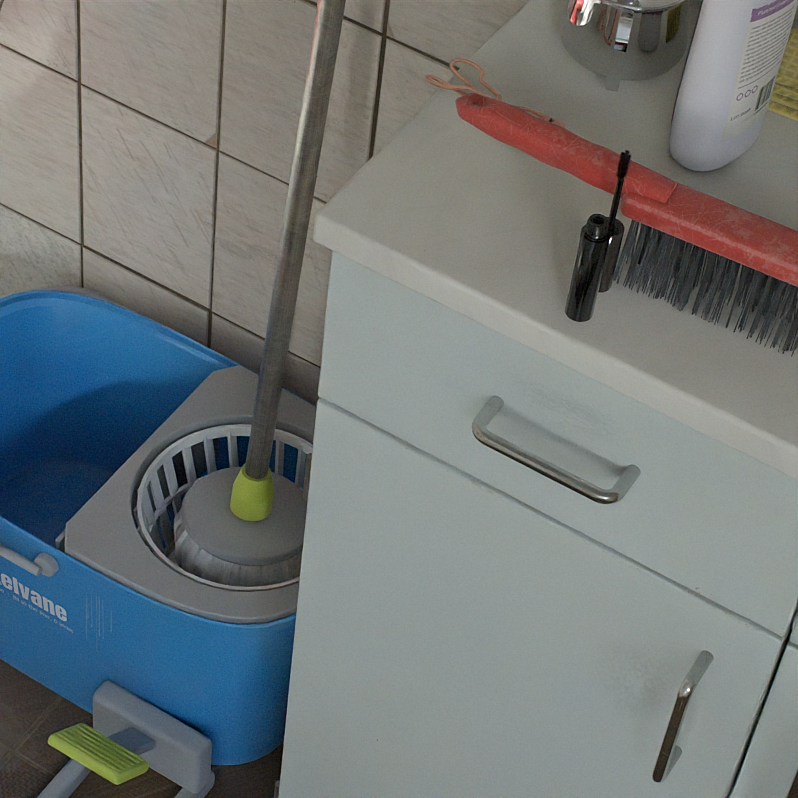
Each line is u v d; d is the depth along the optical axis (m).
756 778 1.502
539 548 1.477
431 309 1.389
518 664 1.570
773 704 1.445
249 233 2.037
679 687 1.487
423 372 1.431
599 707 1.549
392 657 1.650
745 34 1.354
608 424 1.366
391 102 1.835
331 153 1.912
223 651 1.919
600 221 1.288
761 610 1.395
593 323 1.332
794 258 1.299
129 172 2.076
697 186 1.429
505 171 1.421
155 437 2.010
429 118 1.450
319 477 1.561
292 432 2.044
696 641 1.448
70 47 2.011
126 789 2.050
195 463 2.133
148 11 1.927
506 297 1.341
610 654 1.506
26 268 2.261
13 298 2.125
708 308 1.338
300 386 2.135
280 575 1.973
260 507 1.965
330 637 1.679
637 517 1.405
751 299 1.344
